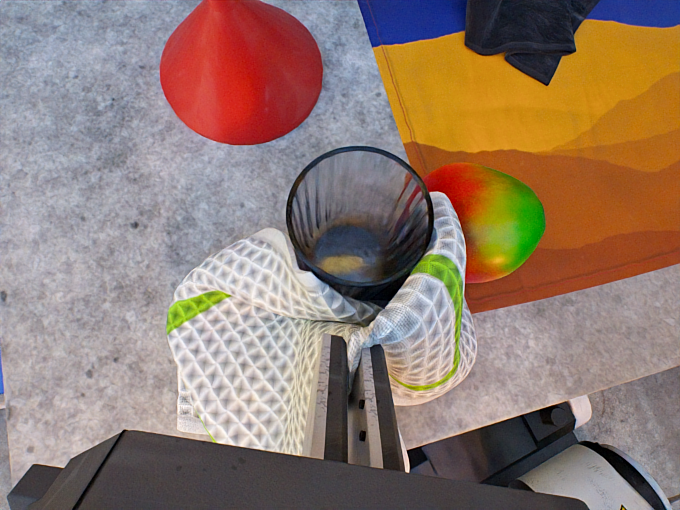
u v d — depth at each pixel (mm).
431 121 289
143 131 273
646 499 457
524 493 74
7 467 951
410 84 294
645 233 281
